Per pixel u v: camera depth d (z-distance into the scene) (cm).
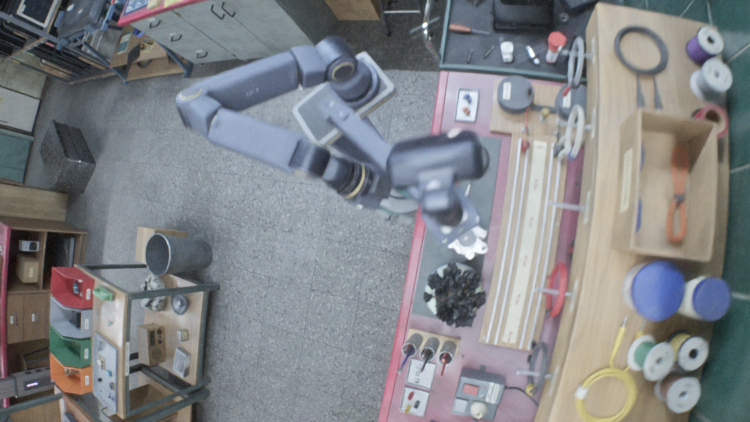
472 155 29.1
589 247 45.6
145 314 213.4
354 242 186.6
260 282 202.0
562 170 80.1
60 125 270.9
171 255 177.4
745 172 35.4
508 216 83.2
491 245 85.3
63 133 265.9
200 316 196.6
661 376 36.3
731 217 38.1
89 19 167.1
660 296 37.0
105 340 142.8
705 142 36.8
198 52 210.5
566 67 89.4
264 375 195.5
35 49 240.2
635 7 77.5
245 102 63.5
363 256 184.3
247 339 201.3
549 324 78.7
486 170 87.3
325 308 187.7
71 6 179.5
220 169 220.6
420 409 85.5
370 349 177.8
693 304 34.3
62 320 150.9
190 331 198.3
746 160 35.3
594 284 44.7
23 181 345.0
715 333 37.2
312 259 193.0
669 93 43.1
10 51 223.1
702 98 41.0
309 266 193.1
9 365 226.3
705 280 33.7
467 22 99.7
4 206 222.9
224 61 232.4
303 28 173.2
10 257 230.9
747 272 32.8
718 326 36.9
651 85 44.1
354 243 186.5
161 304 200.5
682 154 41.2
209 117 53.0
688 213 40.3
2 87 297.8
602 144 46.2
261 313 199.8
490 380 75.8
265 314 198.9
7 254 189.4
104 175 268.6
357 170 53.9
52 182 248.0
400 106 186.8
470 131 32.6
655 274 37.5
